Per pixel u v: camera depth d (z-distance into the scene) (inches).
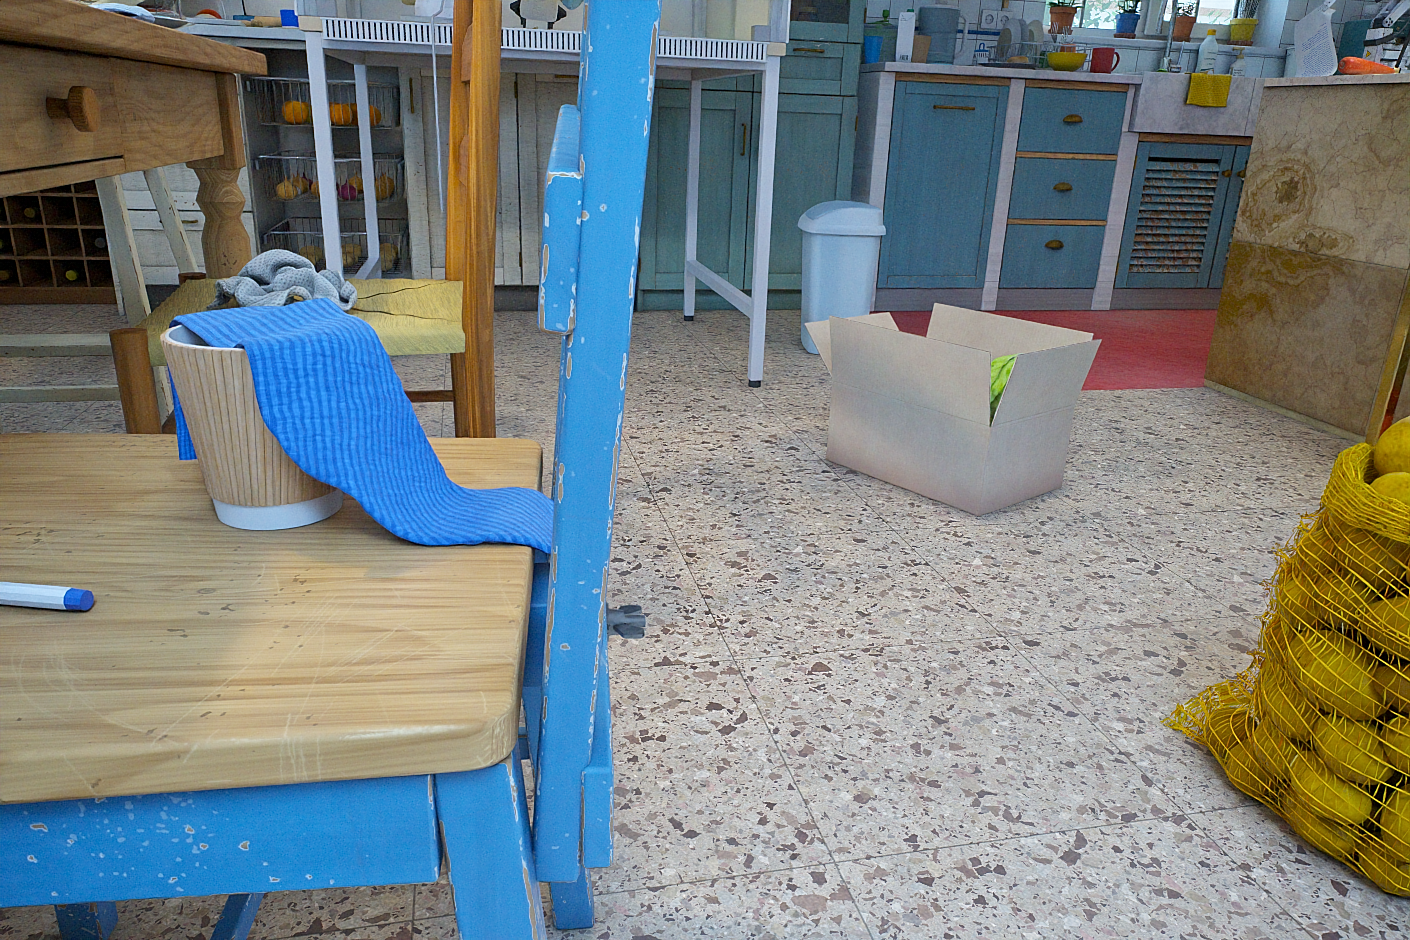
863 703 49.93
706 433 91.75
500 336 127.85
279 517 23.07
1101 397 109.67
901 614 59.18
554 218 13.91
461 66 54.52
